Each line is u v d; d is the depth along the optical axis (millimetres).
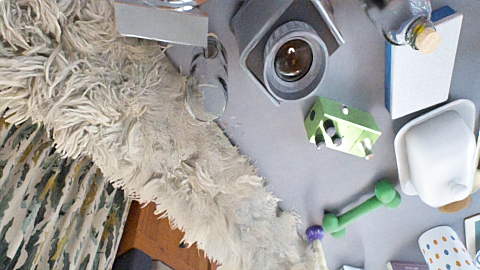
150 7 192
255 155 410
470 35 306
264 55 215
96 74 247
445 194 387
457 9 288
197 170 341
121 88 257
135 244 1143
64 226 936
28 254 825
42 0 201
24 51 221
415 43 207
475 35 307
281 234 501
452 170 354
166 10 194
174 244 1412
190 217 353
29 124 957
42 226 886
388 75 318
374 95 351
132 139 287
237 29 251
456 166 349
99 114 250
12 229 820
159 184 341
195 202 357
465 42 311
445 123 355
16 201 839
